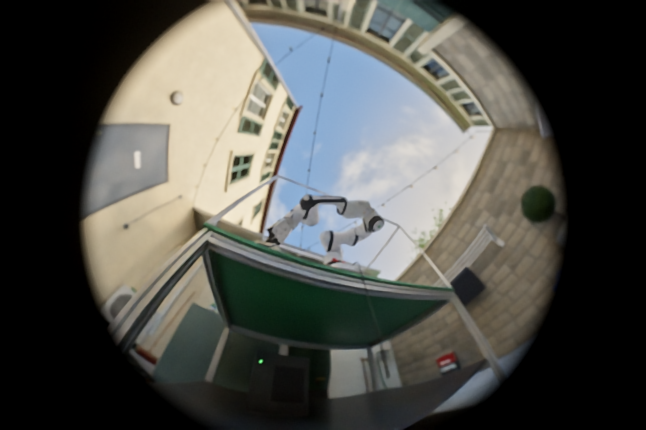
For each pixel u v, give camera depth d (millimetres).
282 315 709
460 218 1611
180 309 1227
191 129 1545
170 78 697
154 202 1308
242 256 407
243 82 2066
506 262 792
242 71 1810
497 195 1066
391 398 358
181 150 1541
